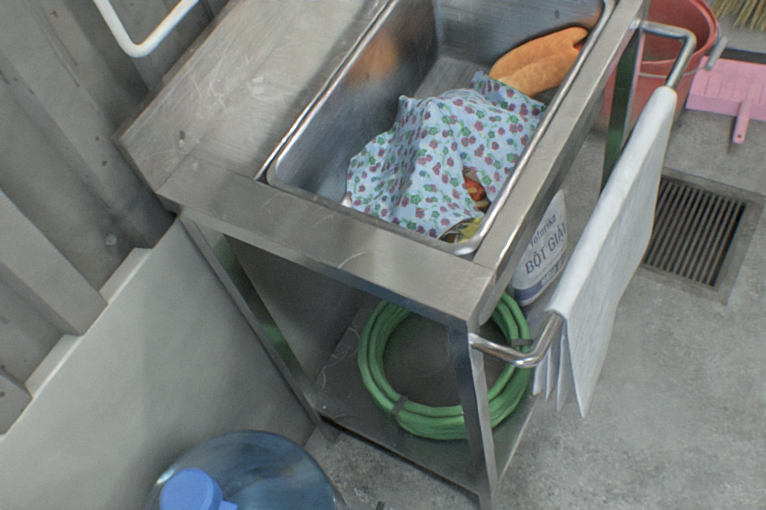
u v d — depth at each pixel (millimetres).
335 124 925
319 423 1436
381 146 1035
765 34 1914
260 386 1269
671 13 1729
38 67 689
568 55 935
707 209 1675
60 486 915
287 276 1219
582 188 1755
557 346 901
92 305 854
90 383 897
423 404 1334
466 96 967
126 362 941
